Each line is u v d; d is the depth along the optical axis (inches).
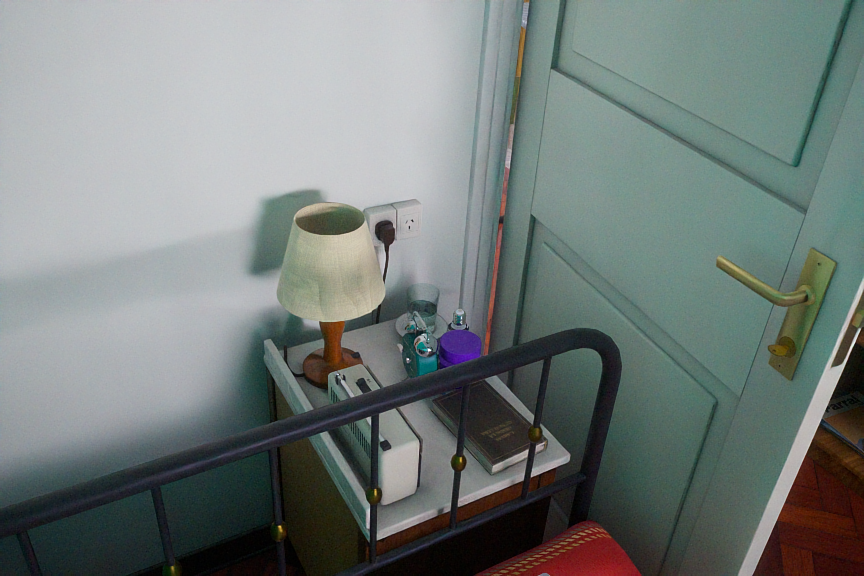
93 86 46.74
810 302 39.21
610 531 62.24
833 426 88.07
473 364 41.69
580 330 45.02
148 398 60.11
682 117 46.49
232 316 60.12
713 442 49.30
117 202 51.07
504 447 52.76
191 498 67.62
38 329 52.81
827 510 83.29
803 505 83.71
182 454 35.06
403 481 48.50
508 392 59.15
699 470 51.08
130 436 61.08
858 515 82.93
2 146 45.93
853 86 35.29
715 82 43.20
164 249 54.43
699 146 45.63
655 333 52.69
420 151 61.02
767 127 40.47
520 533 57.37
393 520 48.32
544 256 63.81
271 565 73.76
